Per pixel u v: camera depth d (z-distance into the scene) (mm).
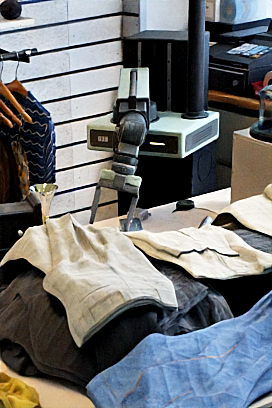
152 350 2132
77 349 2212
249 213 2671
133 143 2877
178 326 2236
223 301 2321
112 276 2245
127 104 3048
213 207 3266
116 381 2108
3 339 2397
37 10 4174
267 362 2193
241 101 3828
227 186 4016
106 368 2148
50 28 4229
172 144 3339
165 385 2091
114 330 2152
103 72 4422
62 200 4532
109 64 4442
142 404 2062
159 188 3694
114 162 2889
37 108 3829
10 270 2805
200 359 2137
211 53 4021
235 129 3897
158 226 3146
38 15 4184
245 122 3841
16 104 3812
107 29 4363
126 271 2324
